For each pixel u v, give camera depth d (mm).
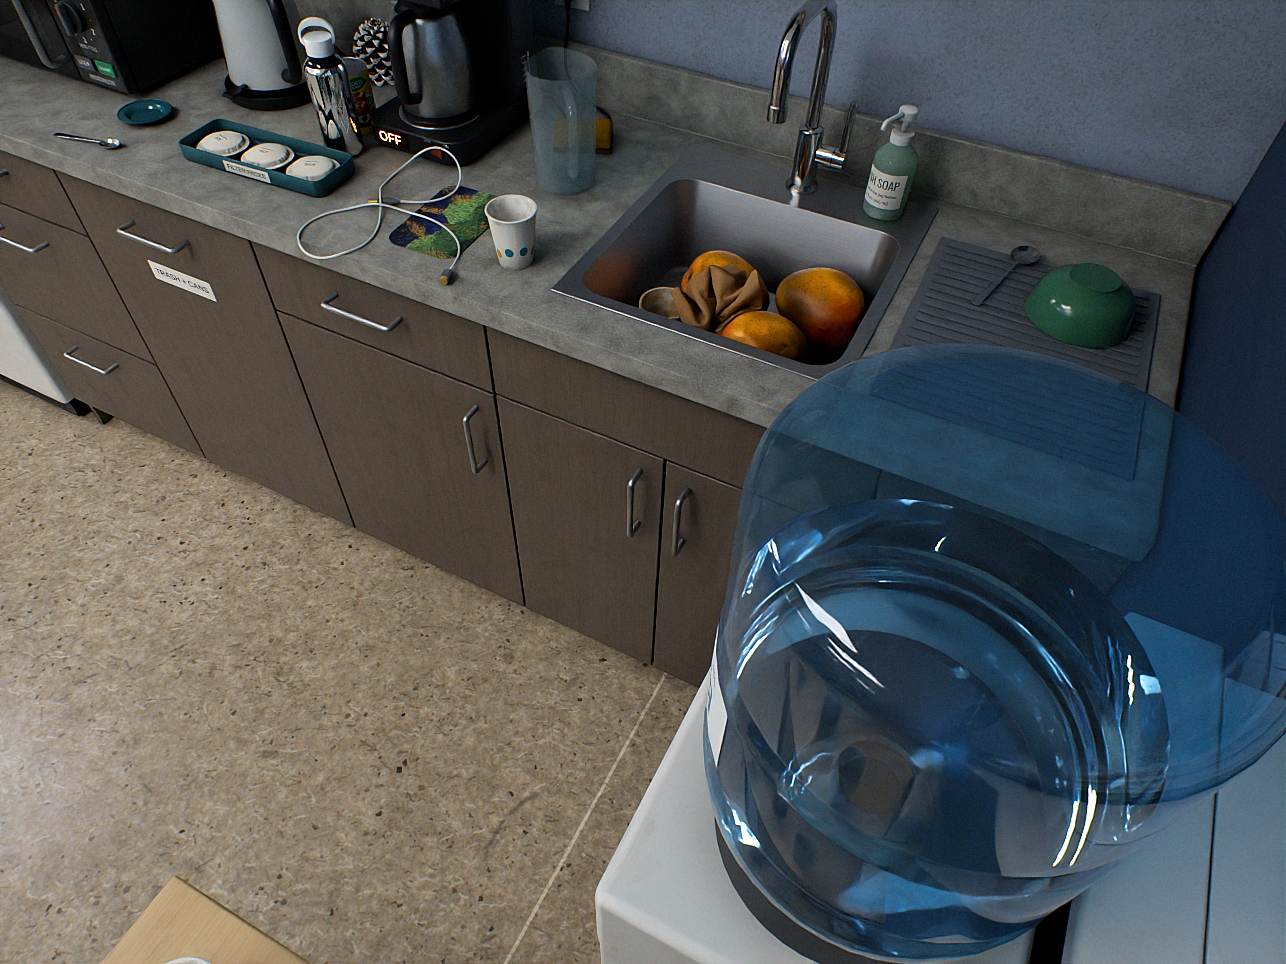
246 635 1891
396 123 1448
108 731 1740
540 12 1553
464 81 1413
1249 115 1173
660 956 697
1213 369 1030
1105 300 1145
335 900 1543
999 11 1225
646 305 1365
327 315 1432
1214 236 1269
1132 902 557
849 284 1351
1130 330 1180
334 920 1521
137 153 1454
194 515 2105
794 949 653
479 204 1372
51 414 2319
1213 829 592
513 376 1313
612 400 1244
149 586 1968
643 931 670
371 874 1573
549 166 1457
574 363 1228
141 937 830
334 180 1383
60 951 1480
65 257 1718
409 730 1755
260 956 822
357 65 1464
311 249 1303
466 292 1225
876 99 1385
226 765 1699
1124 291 1159
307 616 1926
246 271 1455
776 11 1365
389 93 1617
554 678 1839
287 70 1519
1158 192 1262
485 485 1567
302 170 1381
